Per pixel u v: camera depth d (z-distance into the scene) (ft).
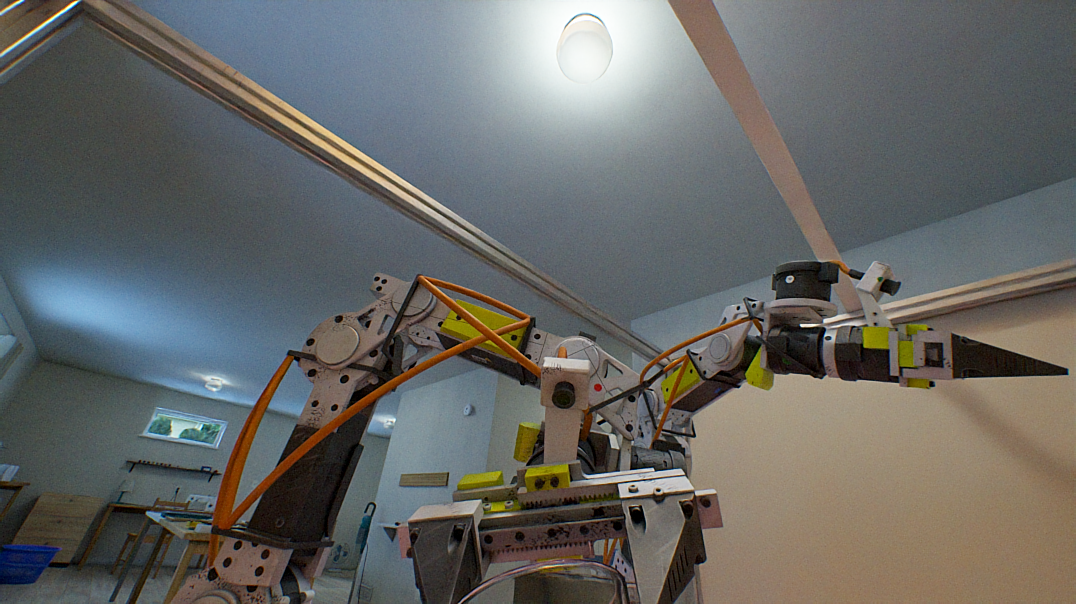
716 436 3.608
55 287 10.951
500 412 12.572
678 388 1.987
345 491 1.252
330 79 5.032
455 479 12.307
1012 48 4.093
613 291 8.894
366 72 4.919
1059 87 4.380
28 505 16.120
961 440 2.513
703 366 1.878
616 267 8.096
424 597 0.641
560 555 0.810
